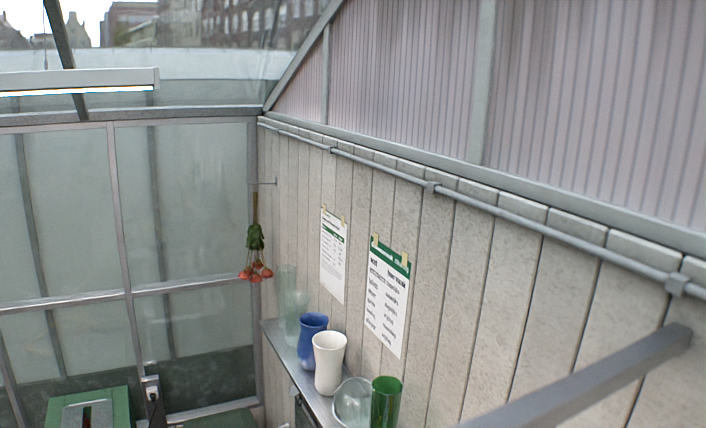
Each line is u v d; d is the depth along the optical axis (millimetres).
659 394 558
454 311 981
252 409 2792
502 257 832
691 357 515
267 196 2228
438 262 1019
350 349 1506
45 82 1027
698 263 504
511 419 369
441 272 1012
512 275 812
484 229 872
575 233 678
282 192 2002
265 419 2865
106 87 1106
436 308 1042
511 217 777
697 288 492
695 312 509
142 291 2265
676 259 529
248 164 2380
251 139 2298
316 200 1648
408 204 1106
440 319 1036
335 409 1332
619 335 615
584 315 674
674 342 487
